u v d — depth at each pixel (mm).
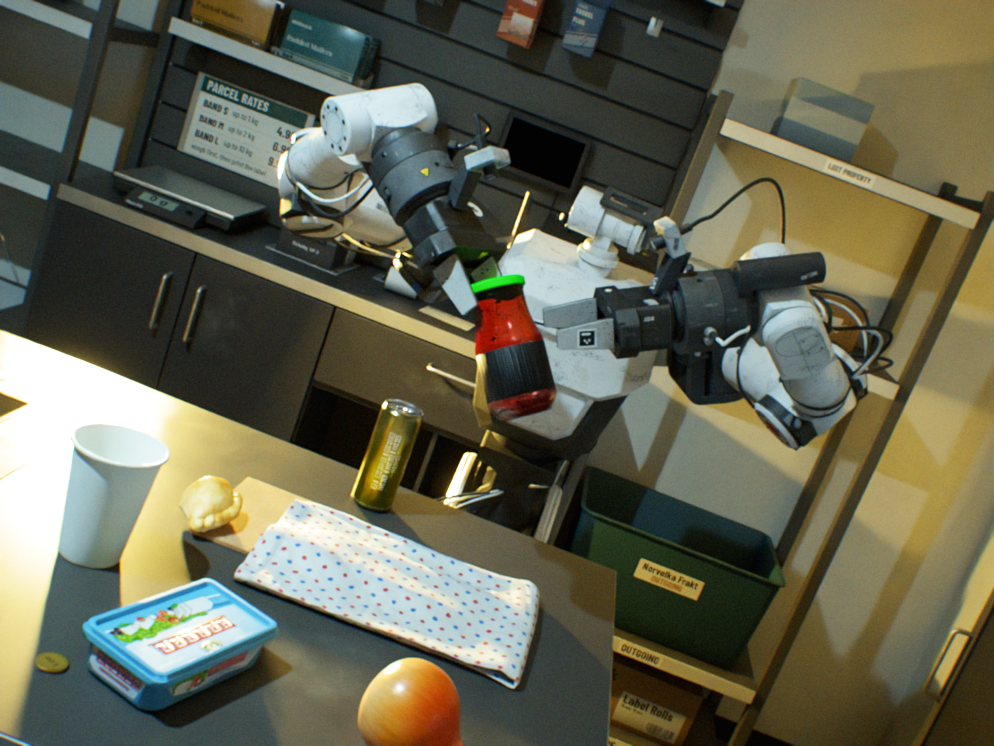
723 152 2758
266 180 2869
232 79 2830
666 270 1186
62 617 957
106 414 1382
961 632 2391
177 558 1118
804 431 1397
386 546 1289
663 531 2935
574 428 1700
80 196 2529
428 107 1262
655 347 1180
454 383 2524
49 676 879
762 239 2793
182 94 2852
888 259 2769
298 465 1446
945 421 2839
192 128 2862
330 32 2627
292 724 931
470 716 1038
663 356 1683
